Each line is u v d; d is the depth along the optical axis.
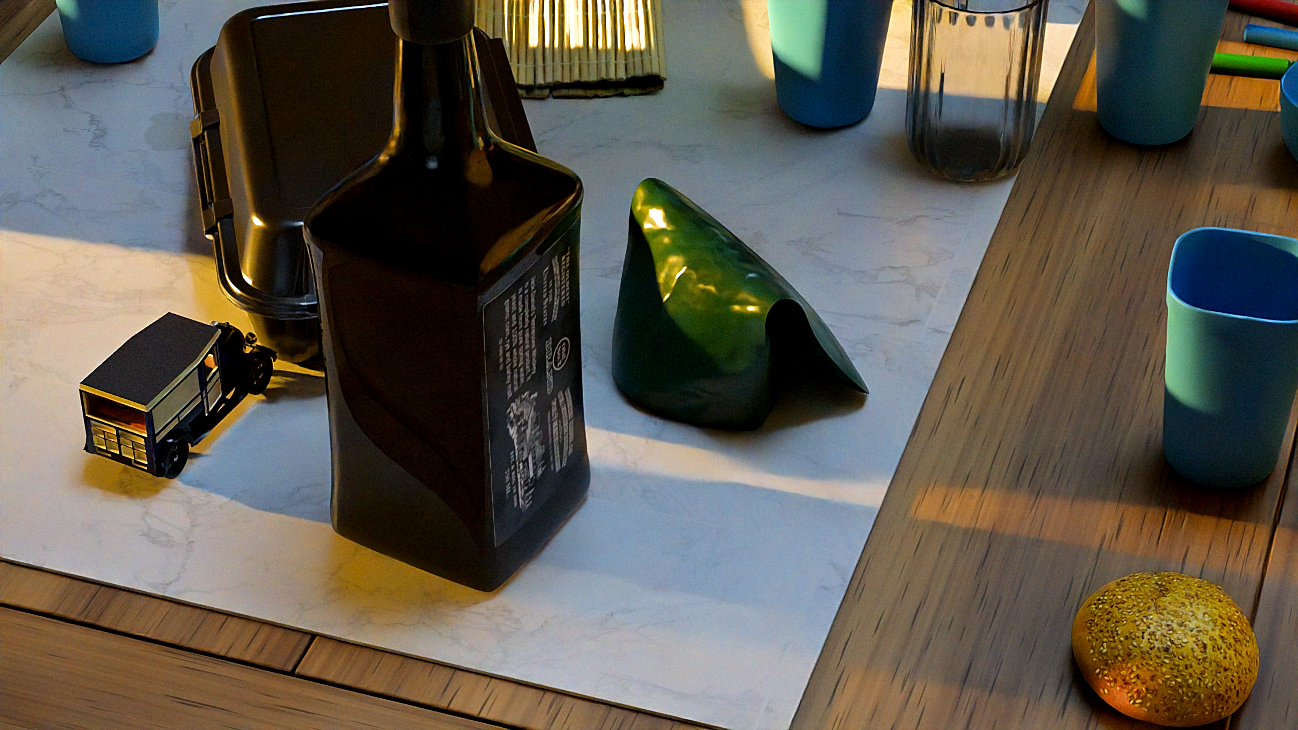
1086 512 1.188
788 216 1.362
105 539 1.171
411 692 1.101
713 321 1.199
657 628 1.127
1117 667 1.077
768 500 1.191
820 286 1.315
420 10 1.019
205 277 1.321
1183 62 1.379
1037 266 1.332
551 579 1.150
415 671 1.110
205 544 1.168
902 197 1.375
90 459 1.213
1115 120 1.410
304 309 1.224
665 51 1.487
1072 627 1.110
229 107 1.314
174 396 1.186
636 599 1.140
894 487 1.201
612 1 1.513
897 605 1.141
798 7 1.378
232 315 1.297
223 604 1.138
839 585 1.147
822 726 1.085
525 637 1.122
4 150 1.410
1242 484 1.192
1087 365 1.270
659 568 1.156
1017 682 1.105
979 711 1.092
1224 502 1.193
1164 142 1.411
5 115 1.436
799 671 1.107
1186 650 1.071
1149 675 1.071
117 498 1.192
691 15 1.517
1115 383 1.259
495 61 1.385
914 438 1.228
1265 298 1.193
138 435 1.180
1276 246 1.179
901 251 1.338
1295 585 1.151
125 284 1.317
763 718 1.086
